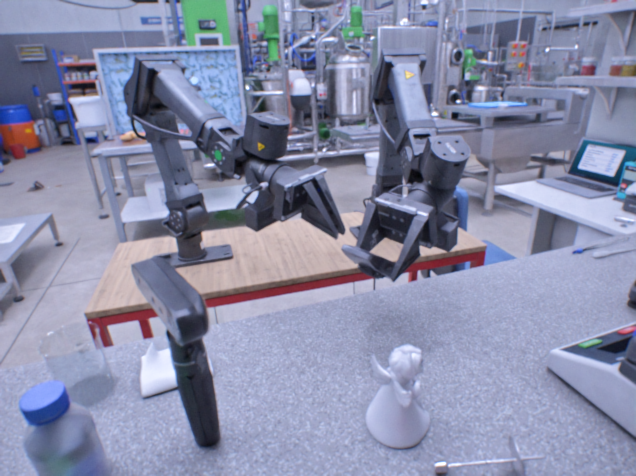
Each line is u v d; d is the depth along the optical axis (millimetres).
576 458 424
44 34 8232
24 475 424
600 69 1937
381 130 895
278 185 598
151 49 3401
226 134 696
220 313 2300
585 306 694
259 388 539
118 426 485
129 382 556
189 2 4323
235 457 441
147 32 8854
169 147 801
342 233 633
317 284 843
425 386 533
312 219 638
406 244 567
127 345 635
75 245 3319
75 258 3076
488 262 1822
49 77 8548
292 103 4673
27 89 8492
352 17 5073
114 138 3272
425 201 611
